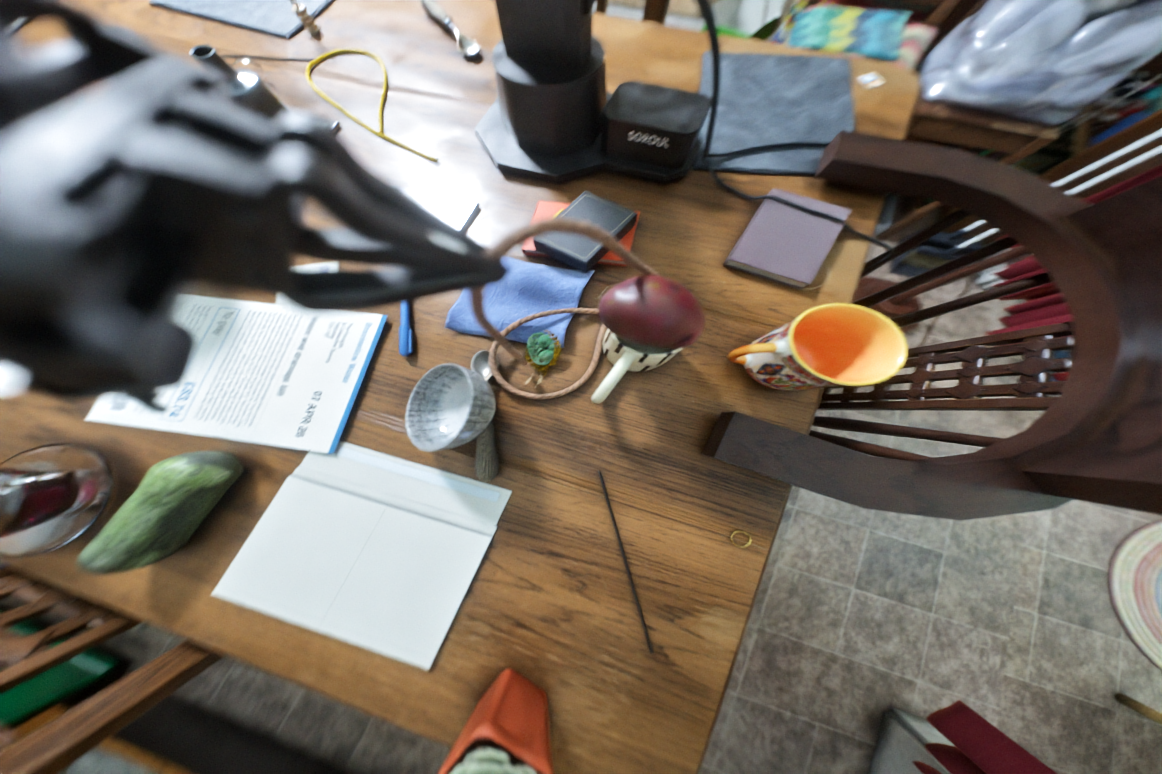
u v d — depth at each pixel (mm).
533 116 313
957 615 872
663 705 237
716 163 358
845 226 326
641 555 262
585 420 292
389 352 312
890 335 223
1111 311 269
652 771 227
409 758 816
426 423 277
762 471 239
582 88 292
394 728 833
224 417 298
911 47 756
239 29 441
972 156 310
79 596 295
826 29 768
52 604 282
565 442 287
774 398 294
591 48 288
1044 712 814
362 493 278
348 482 281
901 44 754
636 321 186
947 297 1115
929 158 311
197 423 297
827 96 380
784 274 311
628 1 1231
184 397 304
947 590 888
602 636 248
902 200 1223
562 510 273
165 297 60
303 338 315
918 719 801
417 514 273
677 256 334
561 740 232
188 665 261
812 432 441
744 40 416
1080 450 233
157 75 73
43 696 742
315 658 248
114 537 228
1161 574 883
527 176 365
